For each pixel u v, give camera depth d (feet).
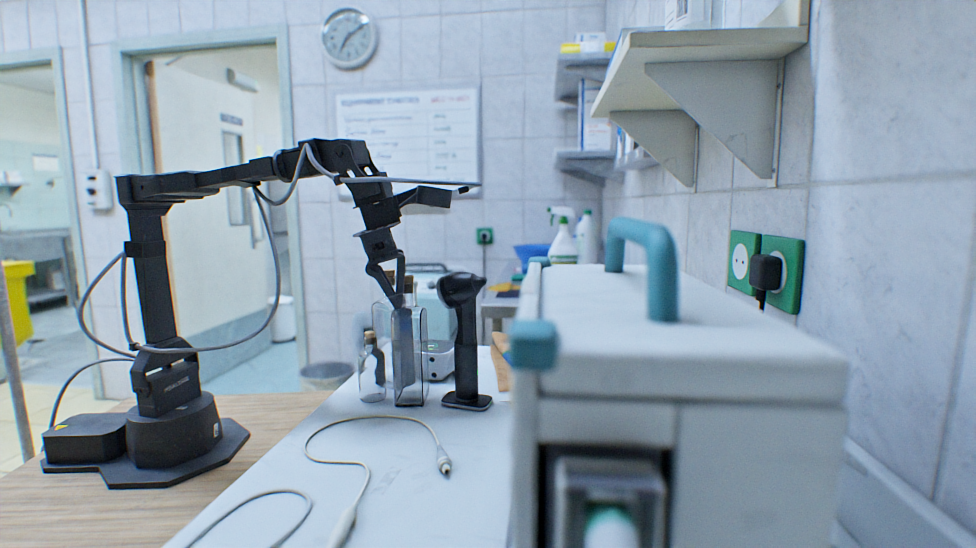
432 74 7.266
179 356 2.347
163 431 2.173
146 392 2.164
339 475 1.544
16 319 10.480
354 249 7.857
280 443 1.755
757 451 0.659
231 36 7.556
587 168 5.237
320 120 7.608
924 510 0.975
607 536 0.564
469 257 7.618
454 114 7.256
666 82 1.787
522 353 0.676
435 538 1.246
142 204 2.150
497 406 2.074
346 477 1.533
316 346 8.216
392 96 7.340
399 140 7.429
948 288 0.985
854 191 1.310
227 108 10.480
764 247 1.809
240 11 7.514
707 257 2.537
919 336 1.066
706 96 1.776
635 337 0.728
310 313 8.138
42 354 11.781
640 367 0.664
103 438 2.215
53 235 16.634
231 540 1.232
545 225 7.384
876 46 1.209
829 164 1.430
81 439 2.200
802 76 1.579
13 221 16.990
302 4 7.367
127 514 1.880
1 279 3.402
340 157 1.861
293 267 8.009
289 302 12.818
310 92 7.561
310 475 1.544
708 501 0.680
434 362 2.342
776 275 1.665
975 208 0.921
